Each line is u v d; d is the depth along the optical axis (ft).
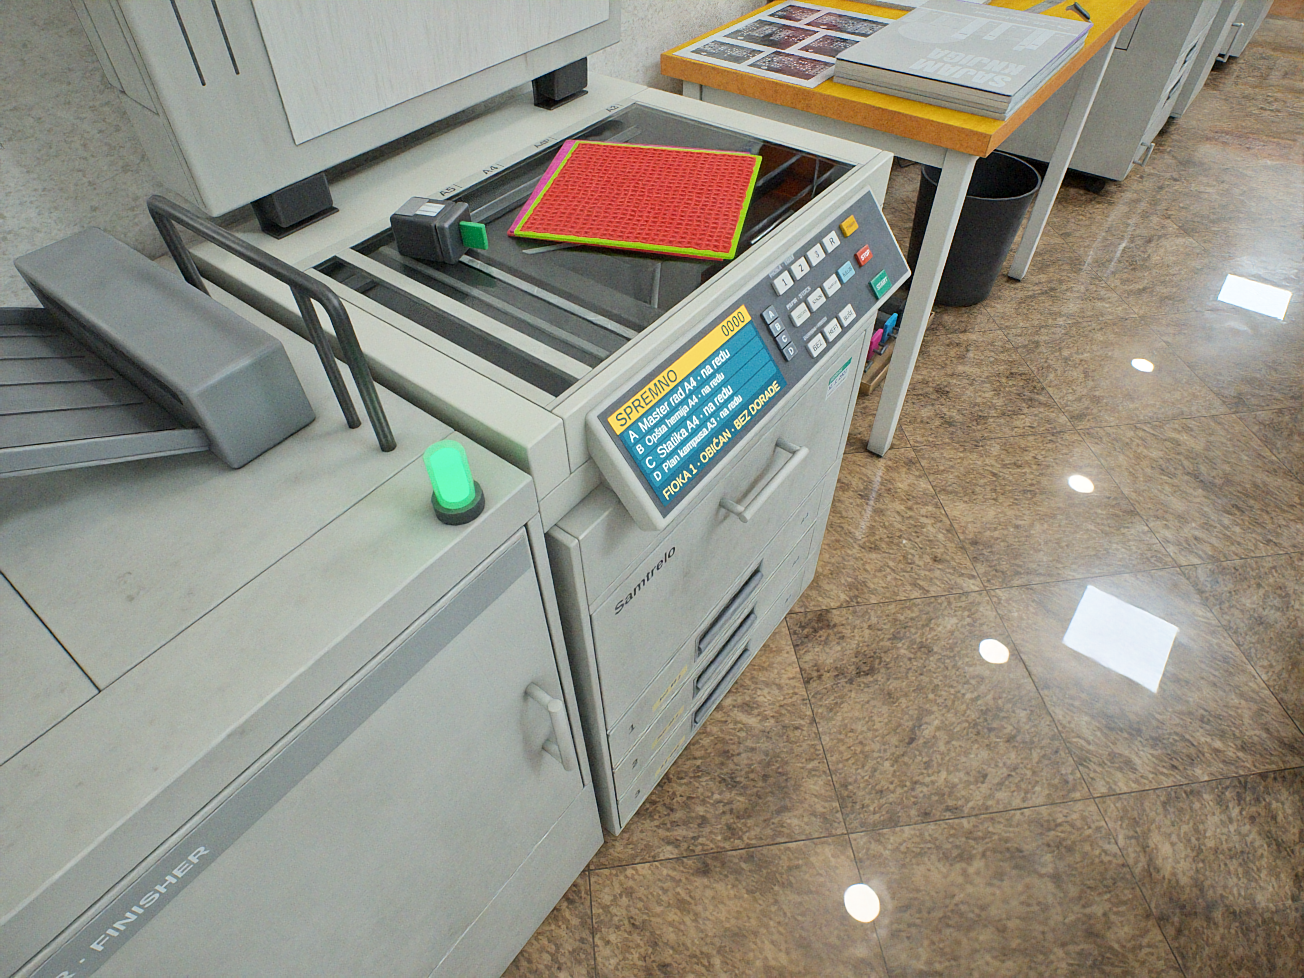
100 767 1.258
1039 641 4.489
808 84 4.165
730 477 2.635
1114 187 8.392
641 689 2.892
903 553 4.958
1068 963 3.364
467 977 2.869
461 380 1.889
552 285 2.304
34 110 2.143
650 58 4.711
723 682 3.886
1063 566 4.860
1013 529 5.077
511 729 2.201
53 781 1.243
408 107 2.484
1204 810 3.803
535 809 2.649
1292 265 7.243
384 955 2.194
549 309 2.163
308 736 1.469
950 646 4.478
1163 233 7.692
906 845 3.722
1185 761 3.977
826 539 5.050
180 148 2.006
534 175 2.919
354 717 1.561
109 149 2.330
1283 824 3.747
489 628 1.845
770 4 5.216
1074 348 6.414
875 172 2.672
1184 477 5.371
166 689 1.355
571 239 2.315
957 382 6.136
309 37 2.100
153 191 2.480
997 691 4.275
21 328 1.946
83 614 1.469
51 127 2.191
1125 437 5.662
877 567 4.884
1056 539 5.012
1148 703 4.205
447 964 2.637
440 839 2.149
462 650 1.791
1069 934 3.442
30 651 1.414
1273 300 6.847
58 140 2.218
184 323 1.715
